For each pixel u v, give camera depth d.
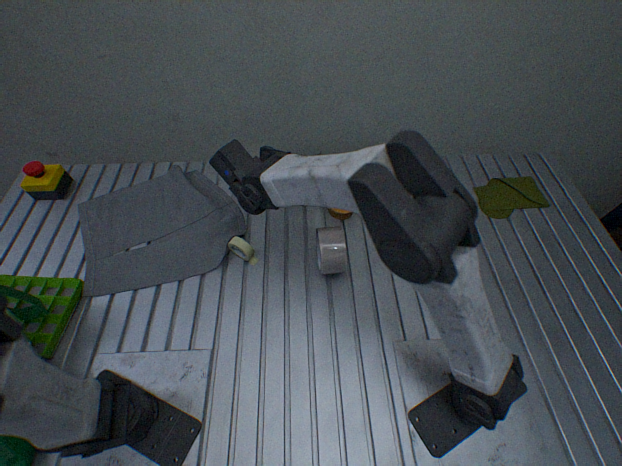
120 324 0.595
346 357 0.563
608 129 0.856
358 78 0.730
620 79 0.737
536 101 0.783
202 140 0.876
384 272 0.658
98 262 0.654
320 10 0.614
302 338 0.581
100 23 0.630
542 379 0.544
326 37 0.655
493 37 0.658
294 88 0.749
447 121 0.830
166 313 0.607
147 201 0.759
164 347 0.572
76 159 0.931
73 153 0.912
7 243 0.694
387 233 0.289
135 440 0.468
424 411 0.498
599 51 0.683
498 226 0.724
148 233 0.707
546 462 0.470
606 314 0.609
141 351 0.571
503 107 0.797
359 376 0.547
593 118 0.826
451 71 0.718
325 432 0.500
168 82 0.734
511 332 0.589
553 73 0.723
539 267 0.666
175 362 0.547
